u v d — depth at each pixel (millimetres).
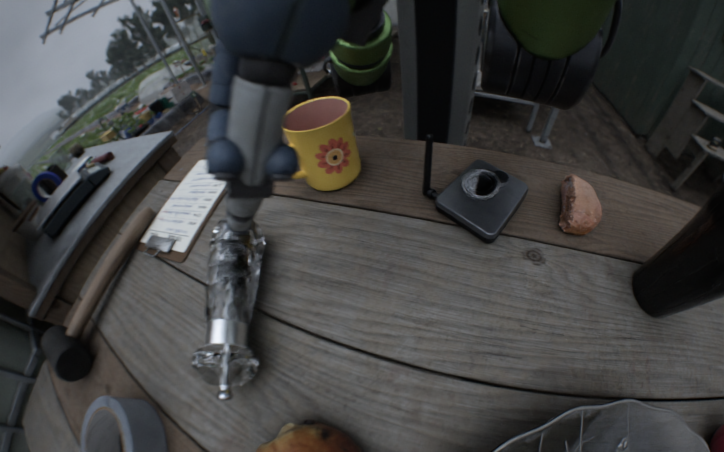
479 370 172
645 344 140
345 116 246
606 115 1677
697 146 778
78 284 336
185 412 173
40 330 260
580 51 112
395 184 310
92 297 237
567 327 174
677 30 671
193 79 4391
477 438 141
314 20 53
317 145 253
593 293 185
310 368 194
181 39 3366
